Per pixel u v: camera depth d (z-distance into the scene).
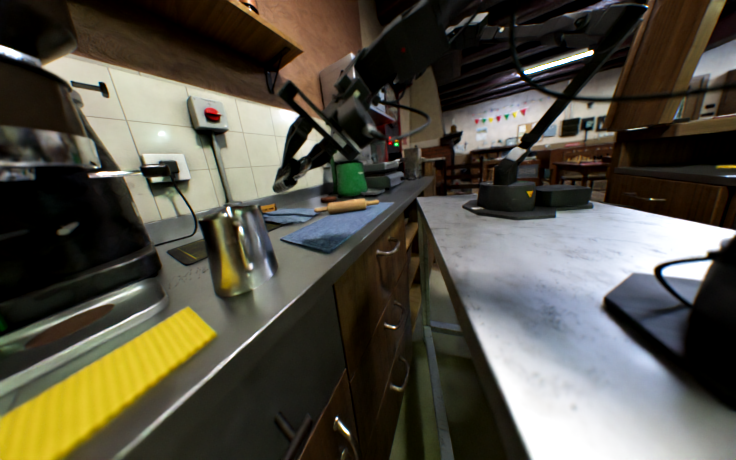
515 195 0.433
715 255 0.128
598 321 0.162
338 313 0.302
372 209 0.570
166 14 0.500
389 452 0.525
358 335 0.360
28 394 0.138
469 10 1.935
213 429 0.146
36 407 0.124
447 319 1.045
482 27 0.444
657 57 0.738
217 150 0.602
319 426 0.258
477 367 0.172
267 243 0.262
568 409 0.111
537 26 0.370
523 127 5.202
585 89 4.428
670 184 0.670
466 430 0.617
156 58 0.500
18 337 0.194
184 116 0.545
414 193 0.789
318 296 0.242
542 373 0.130
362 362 0.376
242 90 0.701
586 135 4.558
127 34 0.456
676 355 0.126
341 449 0.307
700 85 3.609
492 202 0.471
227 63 0.655
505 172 0.444
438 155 2.946
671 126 0.689
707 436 0.095
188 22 0.532
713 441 0.093
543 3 2.004
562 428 0.104
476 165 2.121
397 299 0.596
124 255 0.295
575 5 2.222
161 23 0.509
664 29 0.726
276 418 0.193
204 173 0.588
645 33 0.804
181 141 0.539
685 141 0.789
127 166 0.451
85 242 0.258
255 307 0.203
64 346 0.177
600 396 0.115
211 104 0.561
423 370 0.808
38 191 0.229
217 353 0.153
